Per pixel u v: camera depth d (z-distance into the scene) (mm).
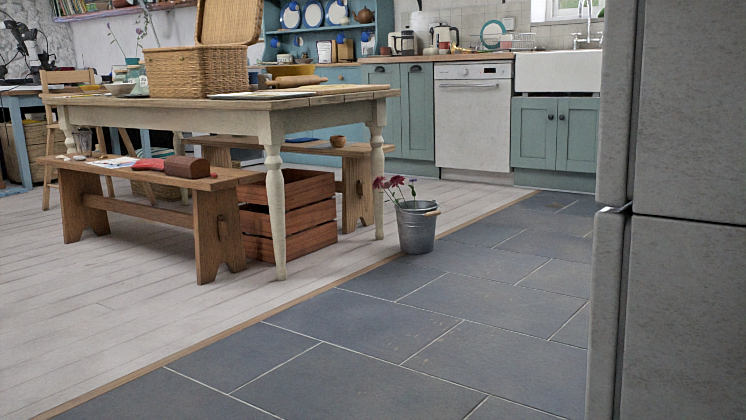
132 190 4466
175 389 1754
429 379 1759
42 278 2741
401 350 1941
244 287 2541
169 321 2226
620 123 1016
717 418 1018
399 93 2986
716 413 1018
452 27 4738
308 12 5761
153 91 2816
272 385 1757
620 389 1122
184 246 3156
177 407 1660
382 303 2322
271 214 2536
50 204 4276
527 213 3575
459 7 4875
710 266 978
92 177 3335
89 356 1975
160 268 2821
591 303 1111
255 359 1915
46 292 2565
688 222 985
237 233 2697
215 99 2563
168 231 3457
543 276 2547
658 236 1016
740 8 885
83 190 3304
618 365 1115
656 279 1032
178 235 3368
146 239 3310
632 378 1091
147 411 1646
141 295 2492
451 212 3660
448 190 4275
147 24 7343
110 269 2832
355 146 3274
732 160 930
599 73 3743
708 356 1007
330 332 2089
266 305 2342
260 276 2666
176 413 1631
